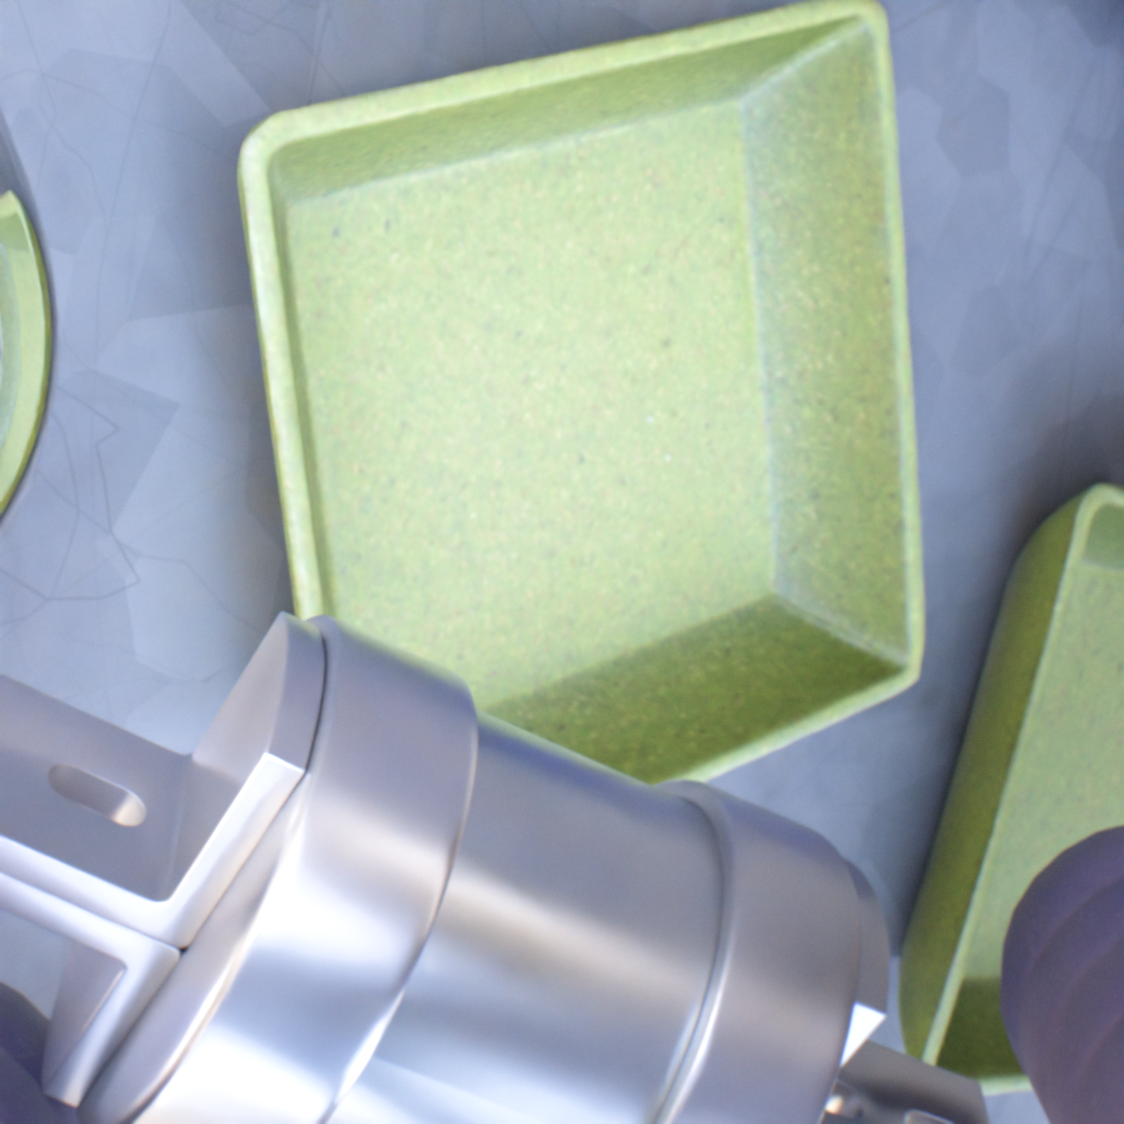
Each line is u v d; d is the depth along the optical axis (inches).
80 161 9.06
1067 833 12.42
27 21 8.88
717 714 10.31
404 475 9.74
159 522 9.42
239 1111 3.86
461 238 9.75
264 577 9.71
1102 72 12.10
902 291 10.32
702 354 10.52
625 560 10.43
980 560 12.02
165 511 9.43
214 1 9.28
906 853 12.02
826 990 4.03
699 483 10.60
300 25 9.49
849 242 10.37
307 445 9.36
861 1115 4.46
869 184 10.25
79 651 9.30
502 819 4.08
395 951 3.84
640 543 10.46
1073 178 12.06
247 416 9.58
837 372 10.55
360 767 3.97
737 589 10.81
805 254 10.48
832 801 11.66
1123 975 3.94
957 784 11.88
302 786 3.94
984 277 11.77
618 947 4.00
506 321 9.92
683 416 10.50
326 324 9.46
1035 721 11.21
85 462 9.22
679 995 3.99
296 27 9.49
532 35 10.09
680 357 10.45
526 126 9.64
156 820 4.32
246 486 9.61
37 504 9.13
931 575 11.83
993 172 11.72
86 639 9.31
